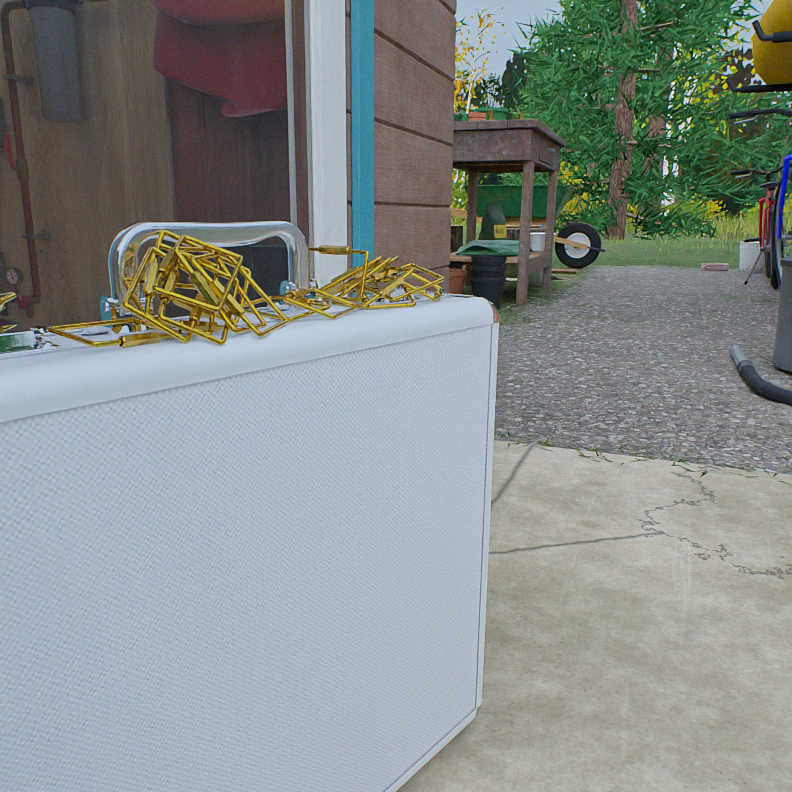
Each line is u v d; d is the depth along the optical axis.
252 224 0.411
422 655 0.517
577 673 0.683
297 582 0.402
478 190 5.742
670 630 0.755
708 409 1.622
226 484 0.351
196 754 0.366
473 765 0.568
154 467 0.318
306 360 0.377
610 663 0.699
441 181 1.715
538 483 1.167
